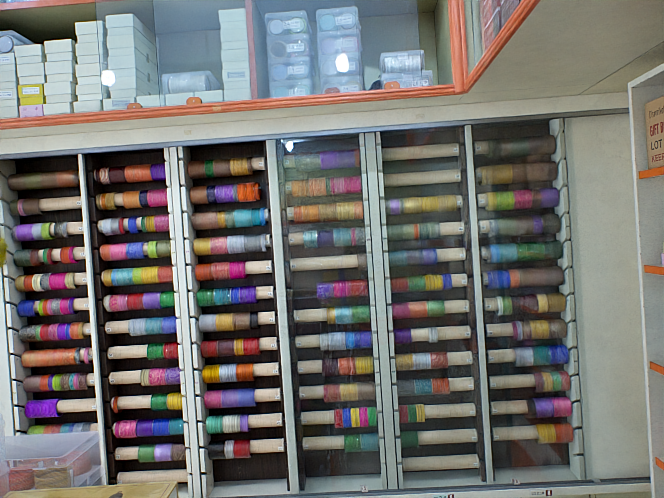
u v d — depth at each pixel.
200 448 2.178
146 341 2.319
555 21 1.265
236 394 2.192
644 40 1.448
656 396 1.679
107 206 2.200
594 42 1.436
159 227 2.191
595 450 2.099
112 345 2.273
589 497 2.107
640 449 2.093
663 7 1.223
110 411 2.217
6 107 2.034
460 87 1.870
